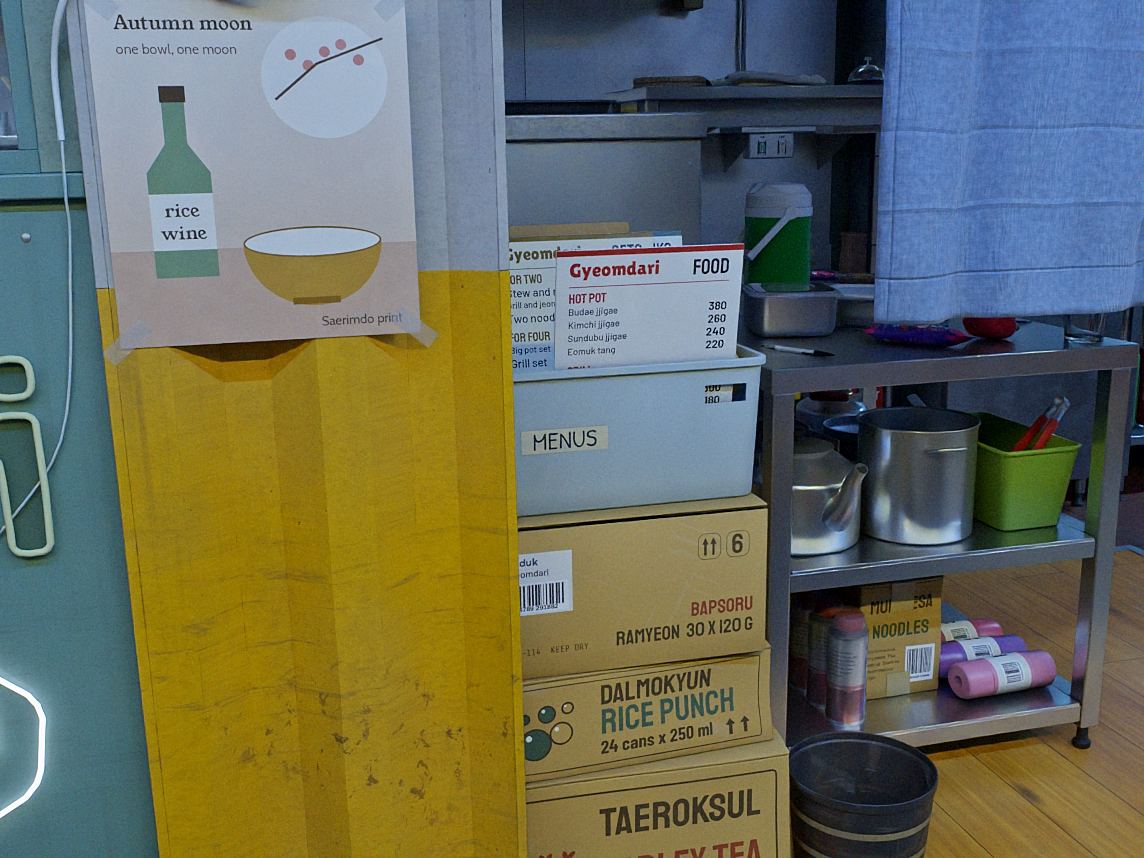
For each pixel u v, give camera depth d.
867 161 4.498
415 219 1.258
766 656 1.603
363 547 1.286
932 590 2.147
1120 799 1.996
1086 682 2.121
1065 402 2.153
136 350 1.182
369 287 1.224
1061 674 2.464
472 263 1.266
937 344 1.984
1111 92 1.553
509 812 1.408
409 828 1.390
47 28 1.117
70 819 1.291
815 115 2.441
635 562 1.504
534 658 1.500
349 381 1.242
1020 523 2.098
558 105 1.879
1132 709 2.308
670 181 1.923
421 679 1.373
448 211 1.263
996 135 1.549
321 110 1.174
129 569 1.227
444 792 1.415
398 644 1.335
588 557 1.487
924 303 1.547
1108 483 2.037
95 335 1.188
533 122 1.835
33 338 1.174
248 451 1.267
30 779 1.270
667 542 1.508
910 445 1.995
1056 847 1.864
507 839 1.418
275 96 1.161
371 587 1.298
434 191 1.257
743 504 1.527
